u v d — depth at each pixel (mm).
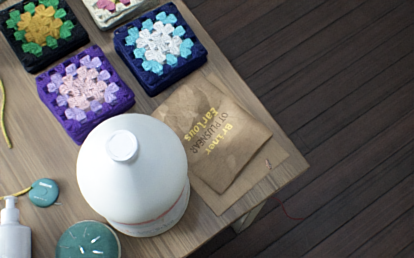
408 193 1697
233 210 899
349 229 1653
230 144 916
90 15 1016
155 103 960
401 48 1871
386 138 1757
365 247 1636
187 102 943
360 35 1884
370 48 1867
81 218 887
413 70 1844
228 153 911
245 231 1641
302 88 1808
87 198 699
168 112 936
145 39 953
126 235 880
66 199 897
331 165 1720
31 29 965
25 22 970
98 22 993
